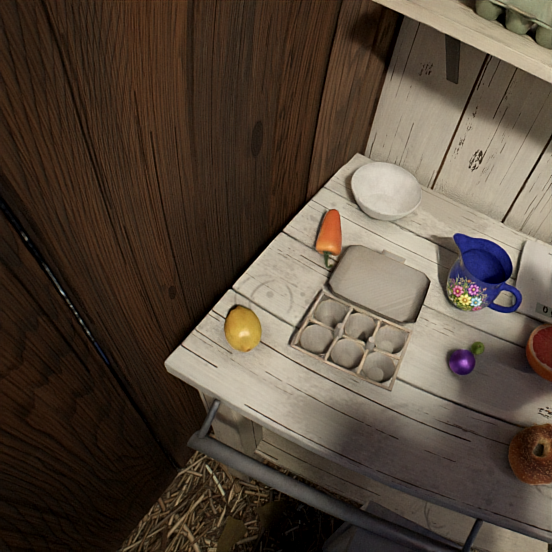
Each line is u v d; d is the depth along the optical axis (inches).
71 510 20.61
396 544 16.55
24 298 12.29
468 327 26.41
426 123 34.94
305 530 32.42
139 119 14.19
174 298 21.11
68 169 11.74
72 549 22.85
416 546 16.02
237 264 28.76
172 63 14.97
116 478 22.80
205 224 22.32
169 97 15.57
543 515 17.33
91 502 21.82
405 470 17.12
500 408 22.17
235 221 26.19
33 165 10.70
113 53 11.80
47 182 11.26
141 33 12.67
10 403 13.94
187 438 29.91
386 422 18.94
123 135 13.60
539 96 31.67
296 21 23.75
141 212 16.11
